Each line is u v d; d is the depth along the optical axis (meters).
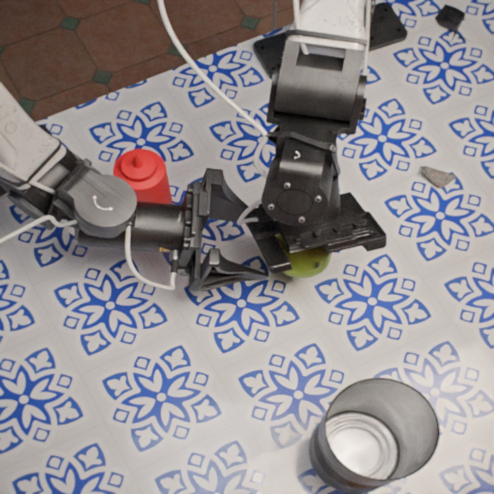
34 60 2.129
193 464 0.951
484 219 1.070
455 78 1.152
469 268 1.045
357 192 1.085
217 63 1.160
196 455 0.955
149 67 2.122
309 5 0.733
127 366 0.995
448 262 1.048
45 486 0.941
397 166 1.099
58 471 0.948
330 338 1.009
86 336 1.009
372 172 1.096
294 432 0.966
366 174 1.095
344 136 1.117
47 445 0.959
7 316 1.018
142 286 1.034
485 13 1.195
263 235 0.867
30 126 0.817
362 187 1.087
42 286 1.033
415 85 1.148
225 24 2.174
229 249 1.053
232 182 1.089
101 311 1.021
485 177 1.094
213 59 1.163
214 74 1.153
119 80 2.107
